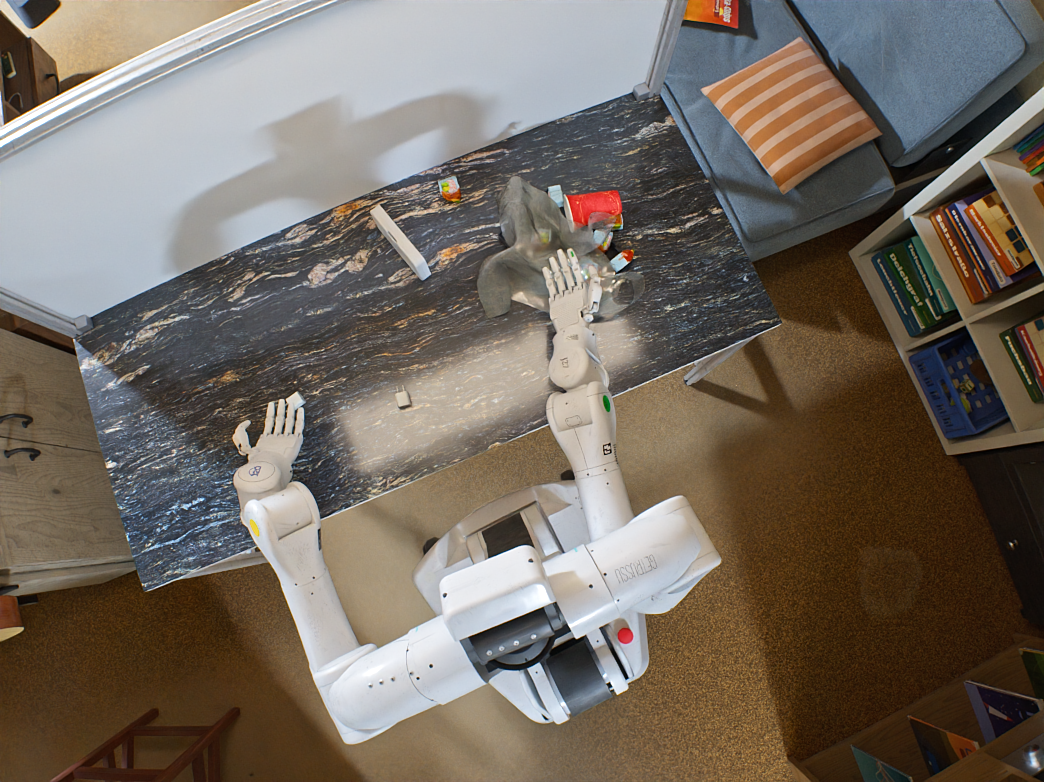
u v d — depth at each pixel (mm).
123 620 2025
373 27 1007
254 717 1967
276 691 1982
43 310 1301
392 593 2036
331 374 1405
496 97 1331
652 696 1967
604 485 1096
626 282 1433
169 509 1356
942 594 2004
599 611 789
